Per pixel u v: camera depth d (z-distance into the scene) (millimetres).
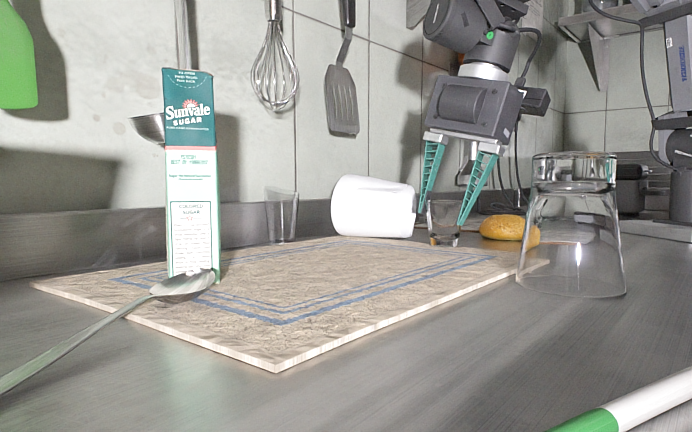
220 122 649
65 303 364
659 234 746
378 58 931
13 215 445
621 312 340
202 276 381
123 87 546
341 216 682
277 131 731
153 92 574
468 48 578
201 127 387
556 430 162
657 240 723
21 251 451
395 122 990
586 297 382
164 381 225
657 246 661
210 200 393
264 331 282
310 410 197
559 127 1926
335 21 826
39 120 482
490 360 250
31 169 479
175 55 594
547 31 1742
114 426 185
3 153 461
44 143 486
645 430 184
